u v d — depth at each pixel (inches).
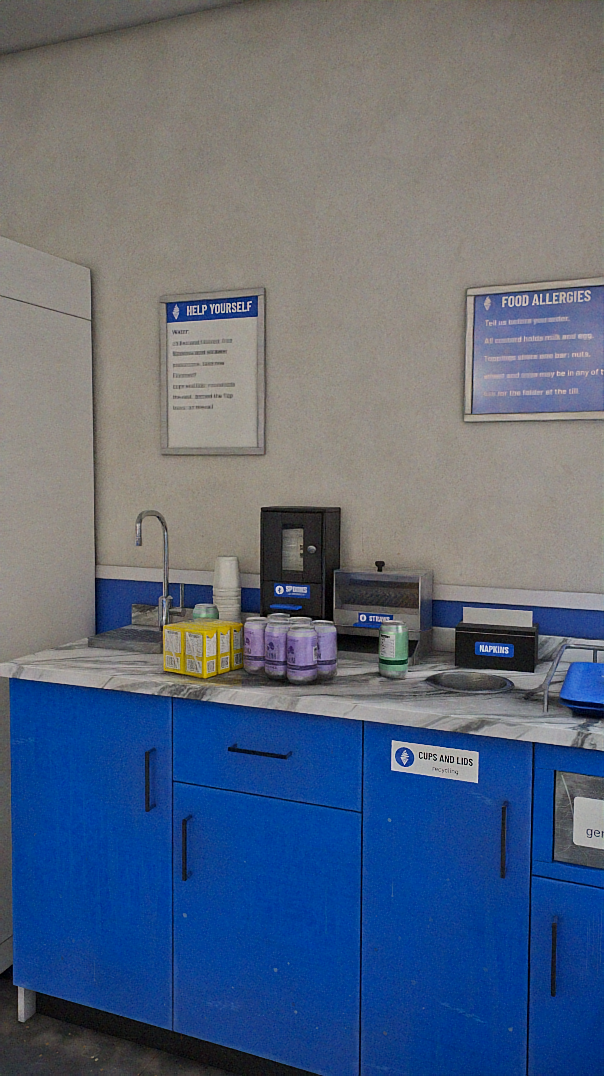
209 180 92.70
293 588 86.21
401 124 84.35
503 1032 64.24
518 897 63.08
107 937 77.72
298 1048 70.98
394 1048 67.70
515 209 80.79
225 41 90.86
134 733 75.10
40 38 97.79
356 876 67.92
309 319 89.42
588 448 79.76
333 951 69.15
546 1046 63.09
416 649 80.09
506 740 62.58
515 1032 63.90
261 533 87.16
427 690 70.31
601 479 79.51
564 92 78.49
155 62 94.19
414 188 84.28
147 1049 79.36
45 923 80.36
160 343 95.93
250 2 89.49
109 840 76.91
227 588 89.50
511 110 80.34
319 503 90.43
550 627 82.21
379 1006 67.94
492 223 81.67
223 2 89.91
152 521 98.52
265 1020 72.00
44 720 78.80
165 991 75.68
